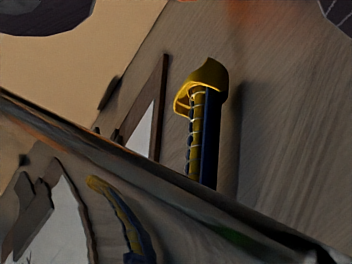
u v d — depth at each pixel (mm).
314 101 356
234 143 425
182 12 576
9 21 72
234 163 418
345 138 322
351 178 310
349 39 341
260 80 417
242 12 467
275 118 388
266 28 428
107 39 651
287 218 349
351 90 328
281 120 381
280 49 404
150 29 640
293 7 403
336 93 339
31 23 72
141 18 631
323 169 332
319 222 323
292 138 366
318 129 345
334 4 63
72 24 72
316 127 347
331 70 349
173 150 512
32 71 687
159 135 542
